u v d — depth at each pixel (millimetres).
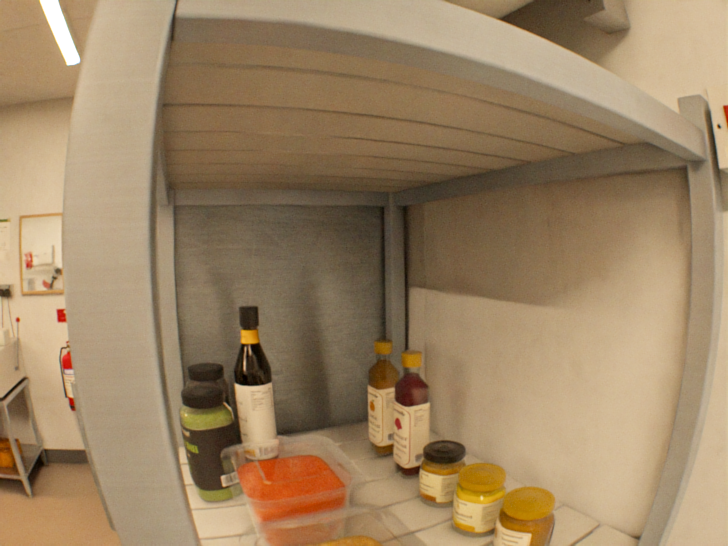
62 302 2372
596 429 495
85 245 110
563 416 552
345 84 279
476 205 724
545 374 588
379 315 951
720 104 283
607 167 440
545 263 588
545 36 536
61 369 2276
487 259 705
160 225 706
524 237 625
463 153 510
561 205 554
